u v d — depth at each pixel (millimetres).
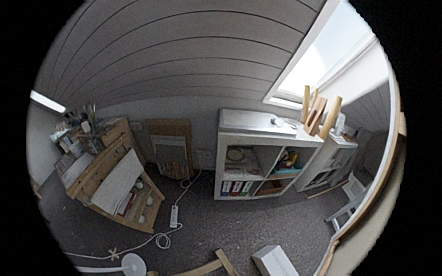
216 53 360
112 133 319
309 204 691
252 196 839
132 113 802
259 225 633
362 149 647
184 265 336
